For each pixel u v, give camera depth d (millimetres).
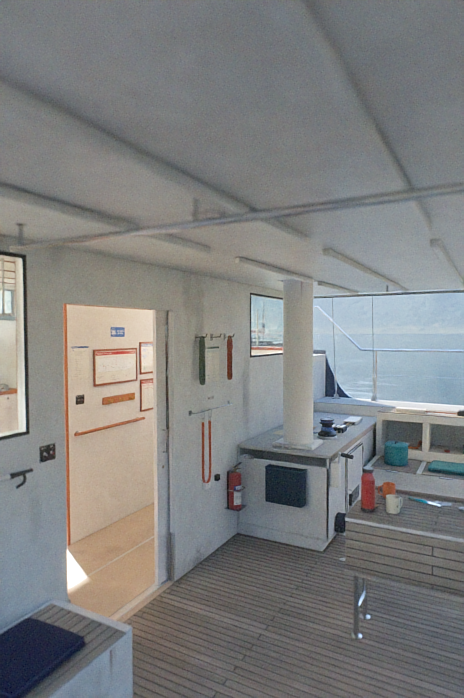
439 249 2437
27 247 1983
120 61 817
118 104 970
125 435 4710
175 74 859
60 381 2535
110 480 4532
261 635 2861
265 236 2291
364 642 2793
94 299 2744
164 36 749
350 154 1245
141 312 4899
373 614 3071
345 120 958
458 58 812
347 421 5210
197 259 2991
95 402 4346
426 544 2579
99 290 2778
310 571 3629
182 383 3537
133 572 3623
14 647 2012
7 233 2203
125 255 2830
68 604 2410
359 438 4683
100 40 759
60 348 2532
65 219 1939
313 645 2768
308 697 2372
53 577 2512
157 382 3375
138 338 4863
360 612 3094
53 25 721
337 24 721
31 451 2381
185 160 1284
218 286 3982
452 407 5578
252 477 4247
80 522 4207
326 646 2759
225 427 4120
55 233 2207
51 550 2498
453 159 1283
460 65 833
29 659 1937
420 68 842
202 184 1462
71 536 4118
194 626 2952
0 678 1830
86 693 1980
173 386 3447
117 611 3110
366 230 2165
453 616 3047
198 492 3752
